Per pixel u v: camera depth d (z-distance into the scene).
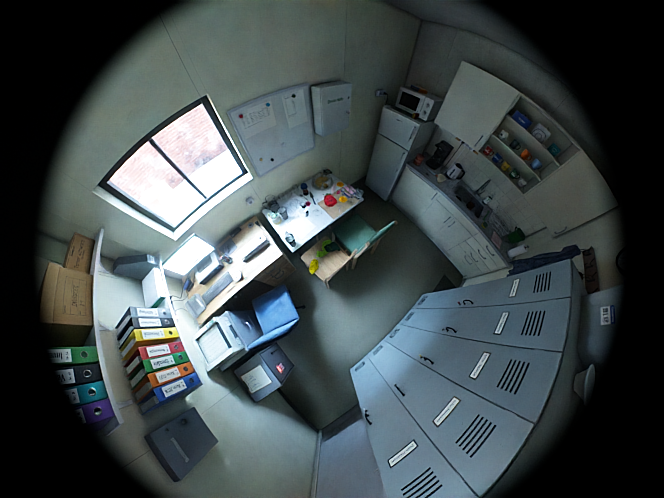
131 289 0.685
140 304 0.711
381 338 1.805
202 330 1.014
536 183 0.695
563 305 0.248
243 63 0.469
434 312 1.300
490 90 0.547
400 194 2.165
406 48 0.779
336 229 1.805
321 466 0.777
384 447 0.443
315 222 1.555
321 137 1.378
